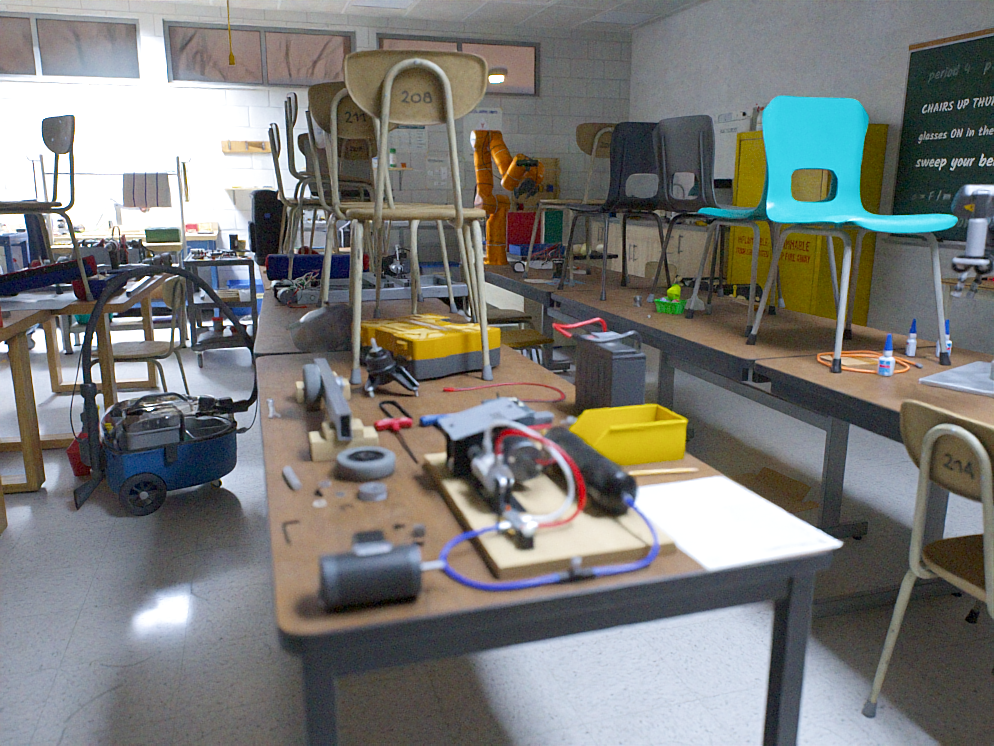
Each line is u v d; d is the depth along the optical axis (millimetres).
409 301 3414
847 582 2496
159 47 7366
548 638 1004
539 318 5663
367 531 1031
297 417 1689
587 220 4351
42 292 3704
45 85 7160
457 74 1830
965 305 4865
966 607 2348
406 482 1318
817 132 2417
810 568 1067
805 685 1978
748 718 1855
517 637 989
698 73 7501
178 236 6140
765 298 2424
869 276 5562
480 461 1194
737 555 1056
